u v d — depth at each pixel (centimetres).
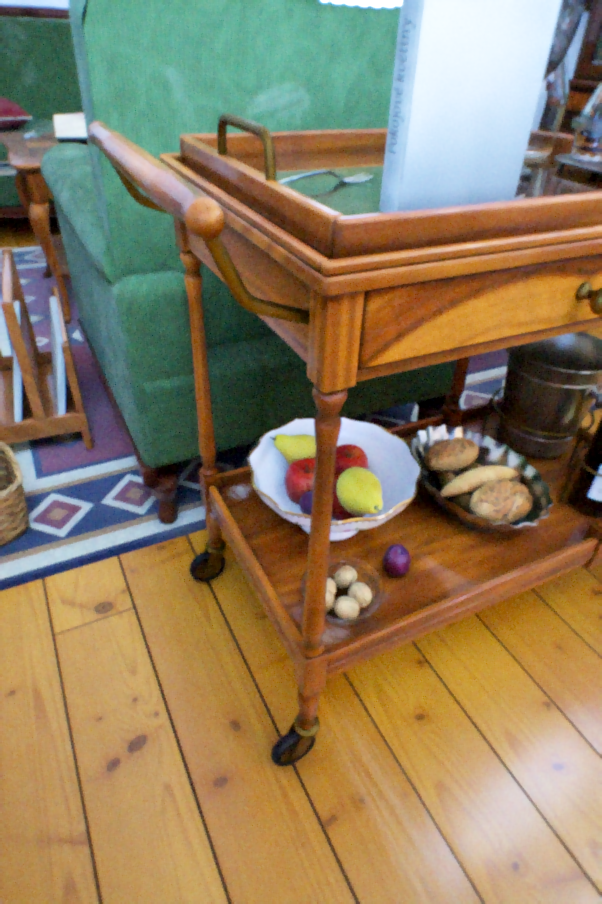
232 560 117.9
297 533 93.0
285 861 75.8
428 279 44.3
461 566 88.7
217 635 103.3
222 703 93.0
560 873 75.9
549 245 48.5
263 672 97.8
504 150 51.6
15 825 77.9
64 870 74.1
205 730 89.4
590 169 67.3
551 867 76.4
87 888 72.6
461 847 77.9
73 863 74.7
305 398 119.6
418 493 102.3
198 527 124.5
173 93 79.6
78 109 304.7
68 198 113.8
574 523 97.5
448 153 49.1
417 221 43.1
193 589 111.5
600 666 101.2
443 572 87.6
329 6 80.5
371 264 41.1
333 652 72.9
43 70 291.5
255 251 53.6
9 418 141.9
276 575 85.8
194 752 86.6
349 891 73.4
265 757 86.4
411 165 48.1
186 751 86.7
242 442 118.6
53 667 97.0
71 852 75.7
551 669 100.3
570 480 98.8
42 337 194.0
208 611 107.4
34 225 179.9
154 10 72.1
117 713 91.0
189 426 110.3
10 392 151.6
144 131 81.3
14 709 90.9
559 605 111.7
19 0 289.5
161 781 83.2
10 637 101.4
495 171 52.4
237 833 78.2
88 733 88.3
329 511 56.4
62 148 138.5
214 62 79.1
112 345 113.0
